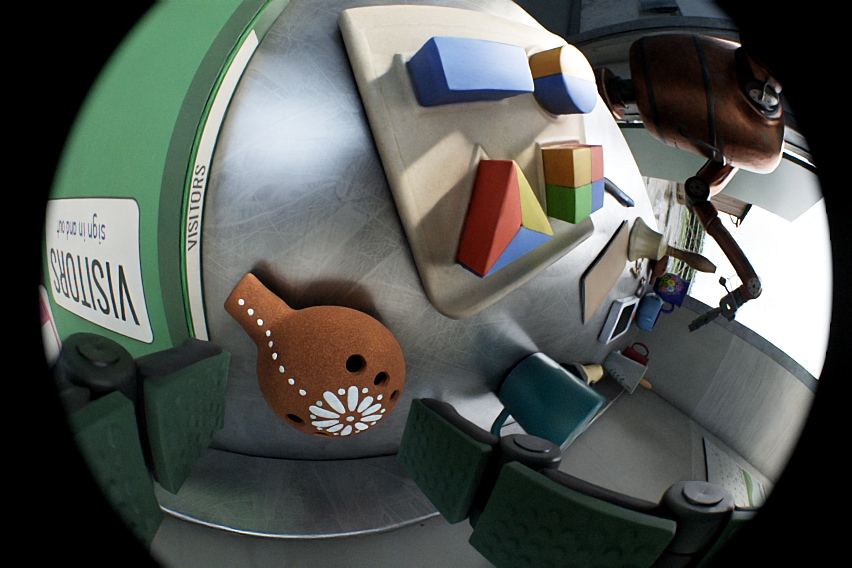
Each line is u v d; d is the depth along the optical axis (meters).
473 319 0.163
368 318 0.102
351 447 0.162
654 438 0.277
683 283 0.414
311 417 0.076
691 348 0.443
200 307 0.074
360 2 0.052
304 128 0.077
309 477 0.128
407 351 0.147
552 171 0.122
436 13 0.057
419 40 0.064
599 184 0.126
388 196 0.107
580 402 0.152
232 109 0.055
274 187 0.081
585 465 0.225
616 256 0.245
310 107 0.073
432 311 0.144
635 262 0.318
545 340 0.228
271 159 0.075
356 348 0.086
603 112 0.154
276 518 0.076
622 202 0.212
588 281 0.221
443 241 0.117
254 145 0.068
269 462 0.121
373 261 0.116
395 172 0.090
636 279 0.341
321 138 0.082
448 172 0.102
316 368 0.076
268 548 0.051
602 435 0.298
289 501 0.097
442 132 0.091
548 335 0.227
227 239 0.077
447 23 0.062
